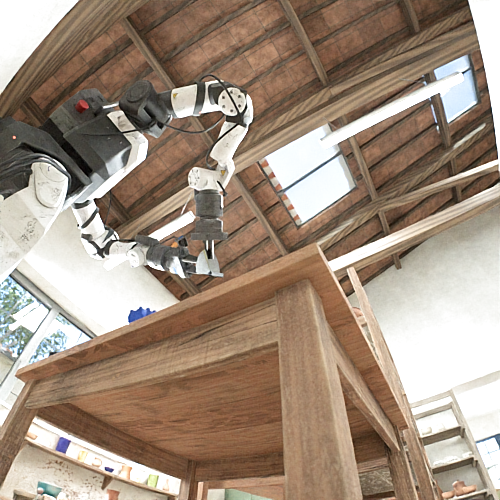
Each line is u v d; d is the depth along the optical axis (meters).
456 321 3.837
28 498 1.246
